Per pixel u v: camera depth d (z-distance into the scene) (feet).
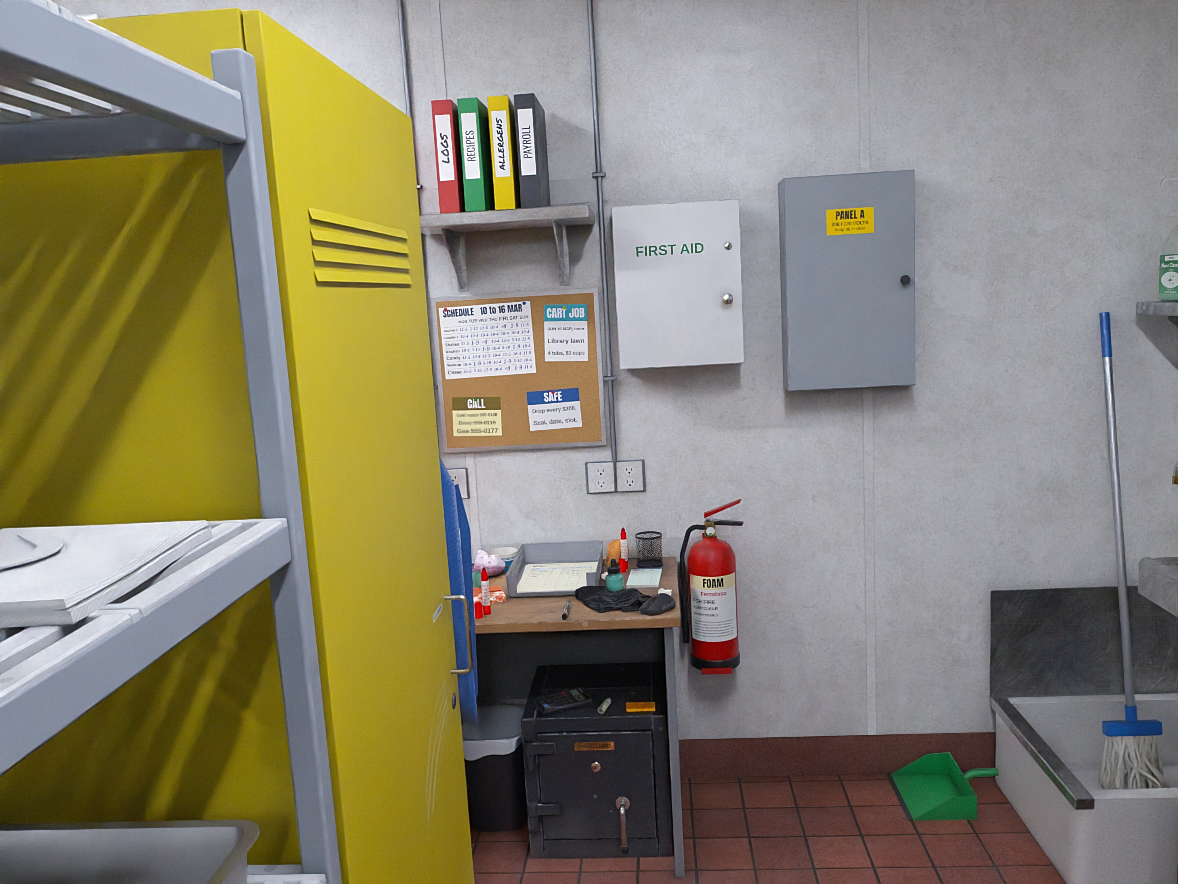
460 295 9.671
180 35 3.095
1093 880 8.025
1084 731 9.735
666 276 9.073
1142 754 9.060
